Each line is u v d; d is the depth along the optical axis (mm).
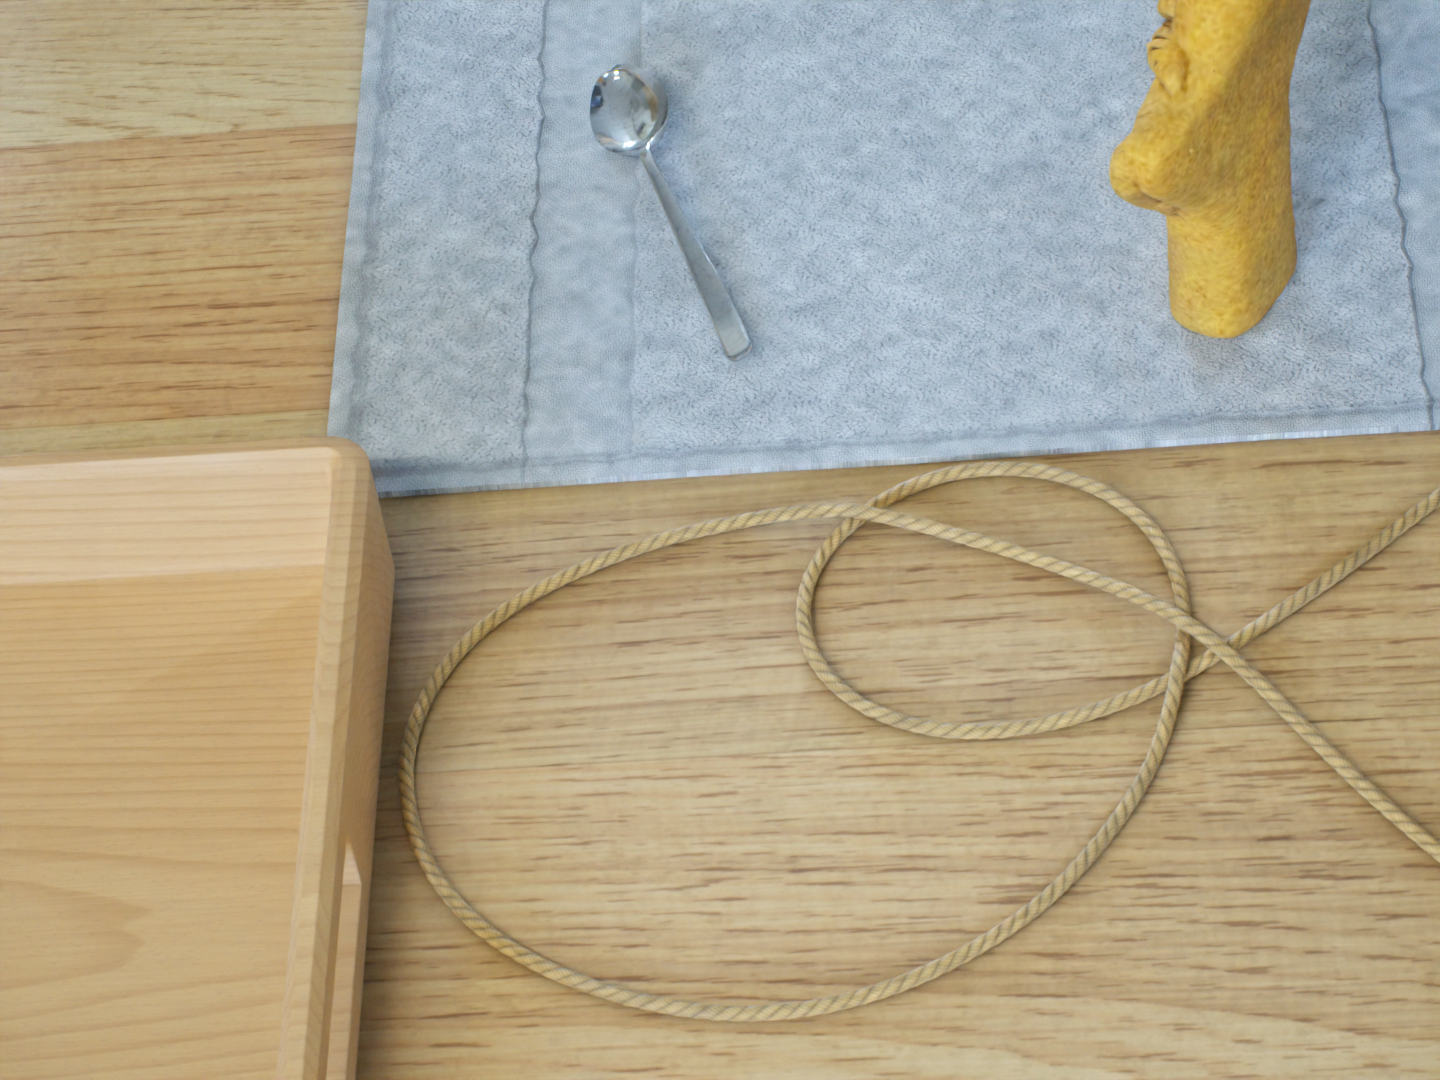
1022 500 1012
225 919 941
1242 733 956
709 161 1102
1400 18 1112
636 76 1116
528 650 995
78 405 1067
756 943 929
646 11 1146
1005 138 1096
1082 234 1069
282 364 1069
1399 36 1108
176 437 1055
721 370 1049
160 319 1085
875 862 941
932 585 996
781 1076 904
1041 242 1068
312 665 991
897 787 955
